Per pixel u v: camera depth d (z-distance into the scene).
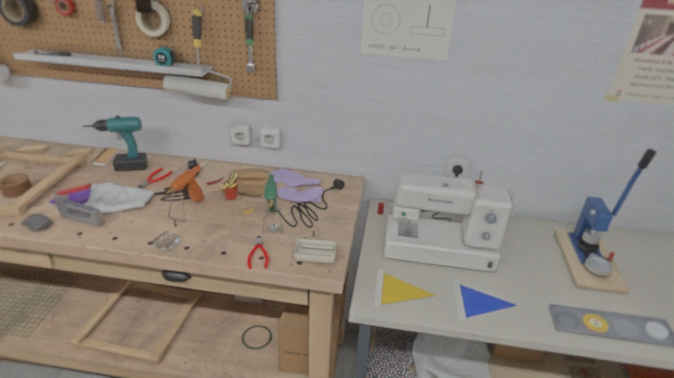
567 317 1.402
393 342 2.052
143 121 1.919
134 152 1.830
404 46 1.607
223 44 1.679
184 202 1.679
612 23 1.475
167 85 1.693
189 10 1.635
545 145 1.712
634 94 1.573
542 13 1.491
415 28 1.571
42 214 1.529
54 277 2.242
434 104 1.697
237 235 1.529
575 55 1.540
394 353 1.998
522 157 1.749
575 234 1.714
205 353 1.910
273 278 1.399
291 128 1.833
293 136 1.849
